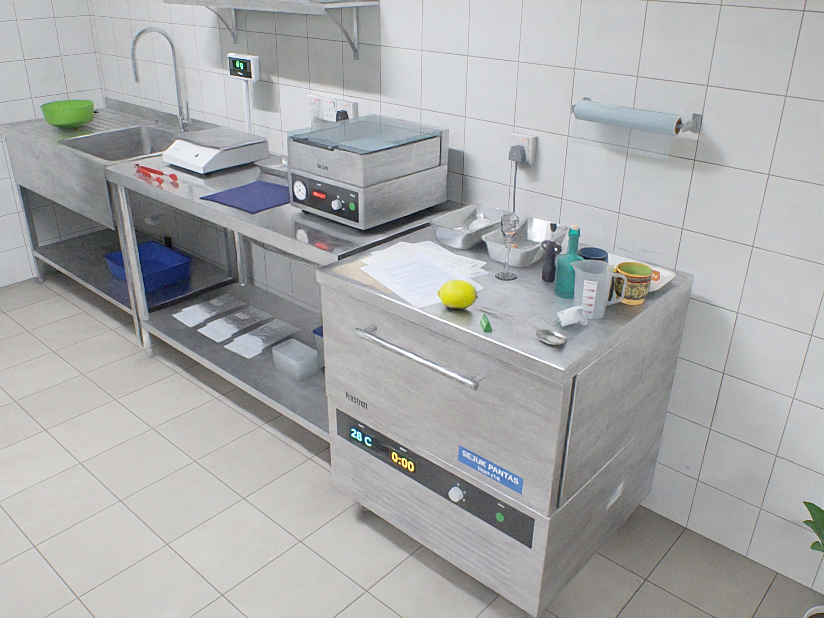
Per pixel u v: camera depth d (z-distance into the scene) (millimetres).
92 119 3720
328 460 2676
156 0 3447
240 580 2153
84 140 3476
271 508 2439
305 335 3130
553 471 1674
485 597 2107
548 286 1923
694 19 1842
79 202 3306
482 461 1822
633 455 2086
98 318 3687
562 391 1577
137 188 2806
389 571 2194
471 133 2445
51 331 3554
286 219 2383
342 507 2449
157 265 3801
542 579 1833
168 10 3406
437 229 2173
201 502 2460
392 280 1942
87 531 2323
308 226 2324
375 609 2064
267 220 2372
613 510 2104
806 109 1735
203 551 2256
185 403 3001
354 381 2081
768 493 2132
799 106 1743
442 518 2021
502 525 1861
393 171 2268
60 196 3437
